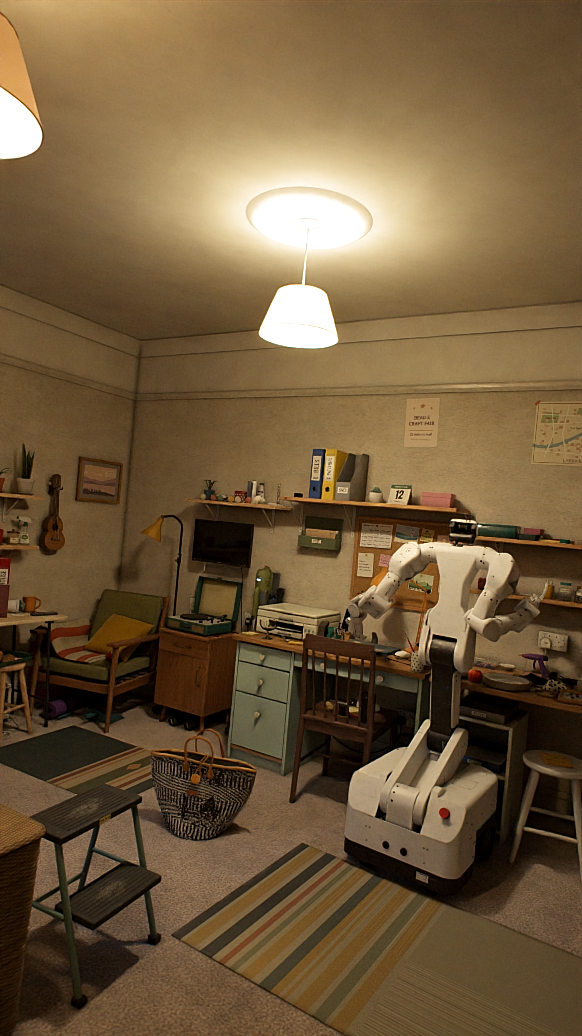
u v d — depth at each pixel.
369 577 4.063
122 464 5.095
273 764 3.734
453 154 2.209
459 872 2.546
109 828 2.904
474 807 2.650
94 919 1.896
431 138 2.130
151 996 1.929
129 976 2.003
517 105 1.930
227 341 4.693
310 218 2.745
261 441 4.546
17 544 4.206
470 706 3.386
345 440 4.208
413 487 3.955
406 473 3.983
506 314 3.659
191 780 2.941
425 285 3.405
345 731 3.261
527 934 2.401
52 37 1.822
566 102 1.898
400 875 2.637
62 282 3.874
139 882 2.103
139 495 5.118
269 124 2.134
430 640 2.974
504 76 1.814
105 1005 1.879
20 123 1.485
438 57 1.765
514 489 3.649
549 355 3.586
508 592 2.854
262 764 3.772
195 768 2.960
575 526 3.477
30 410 4.372
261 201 2.626
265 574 4.278
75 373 4.667
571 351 3.528
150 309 4.247
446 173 2.329
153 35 1.779
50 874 2.508
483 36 1.676
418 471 3.944
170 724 4.350
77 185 2.665
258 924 2.310
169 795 2.959
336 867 2.741
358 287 3.520
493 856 2.966
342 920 2.378
